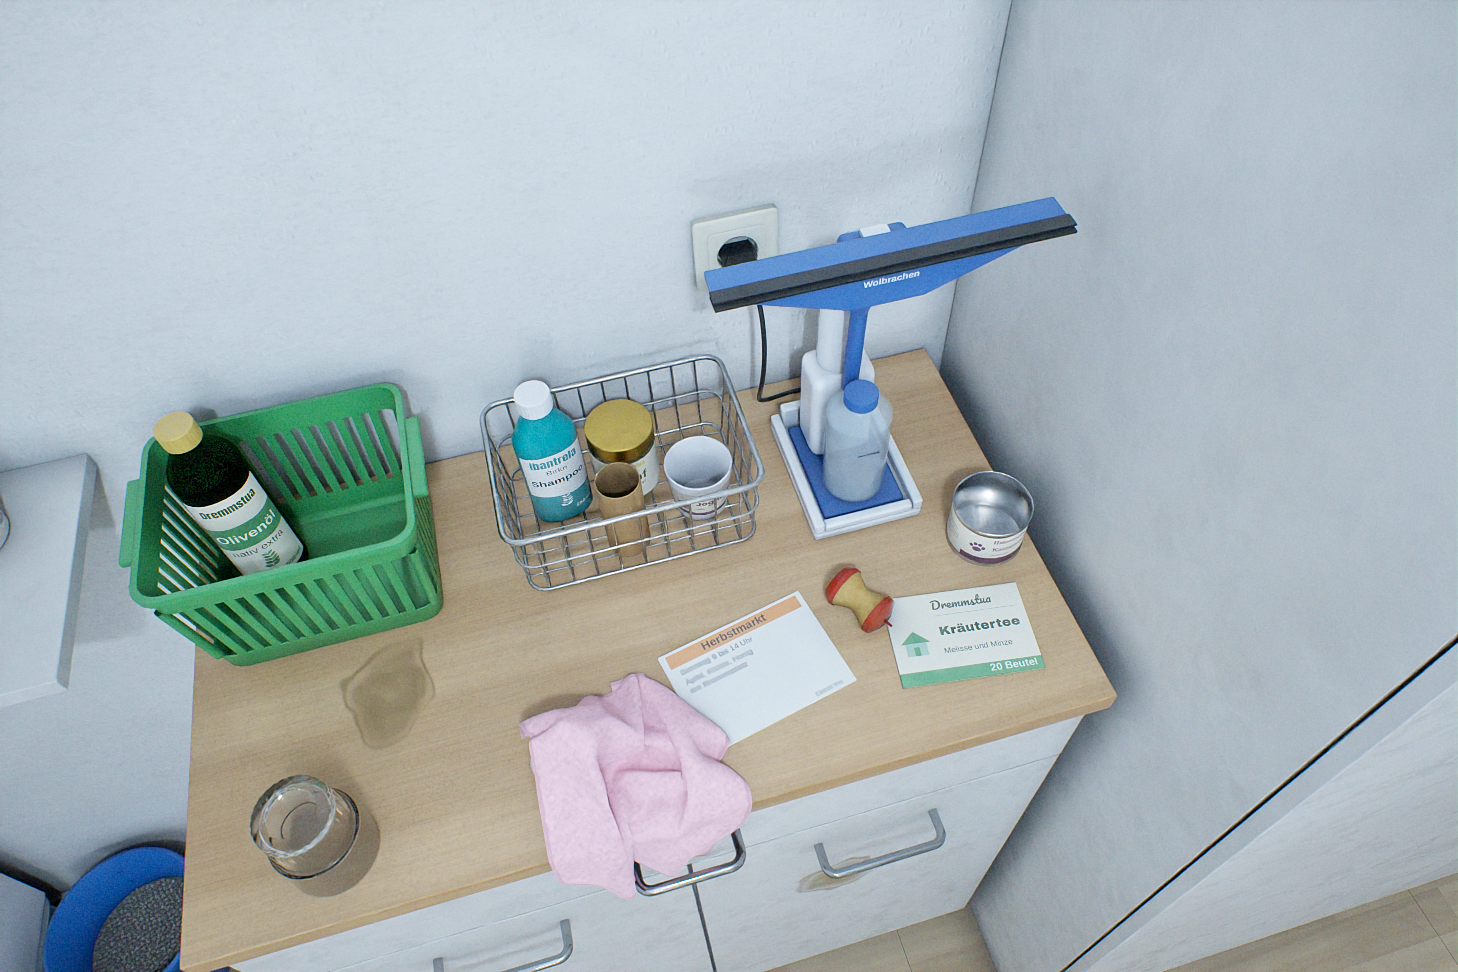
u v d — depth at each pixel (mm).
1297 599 646
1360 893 1368
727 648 907
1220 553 716
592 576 955
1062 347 868
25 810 1378
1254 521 669
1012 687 879
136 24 650
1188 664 793
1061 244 828
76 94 673
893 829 1074
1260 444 645
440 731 872
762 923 1249
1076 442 885
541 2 711
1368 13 489
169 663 1204
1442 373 498
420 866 804
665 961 1265
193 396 899
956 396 1135
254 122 721
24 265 758
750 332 1033
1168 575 790
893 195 941
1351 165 521
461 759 856
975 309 1026
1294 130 553
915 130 889
